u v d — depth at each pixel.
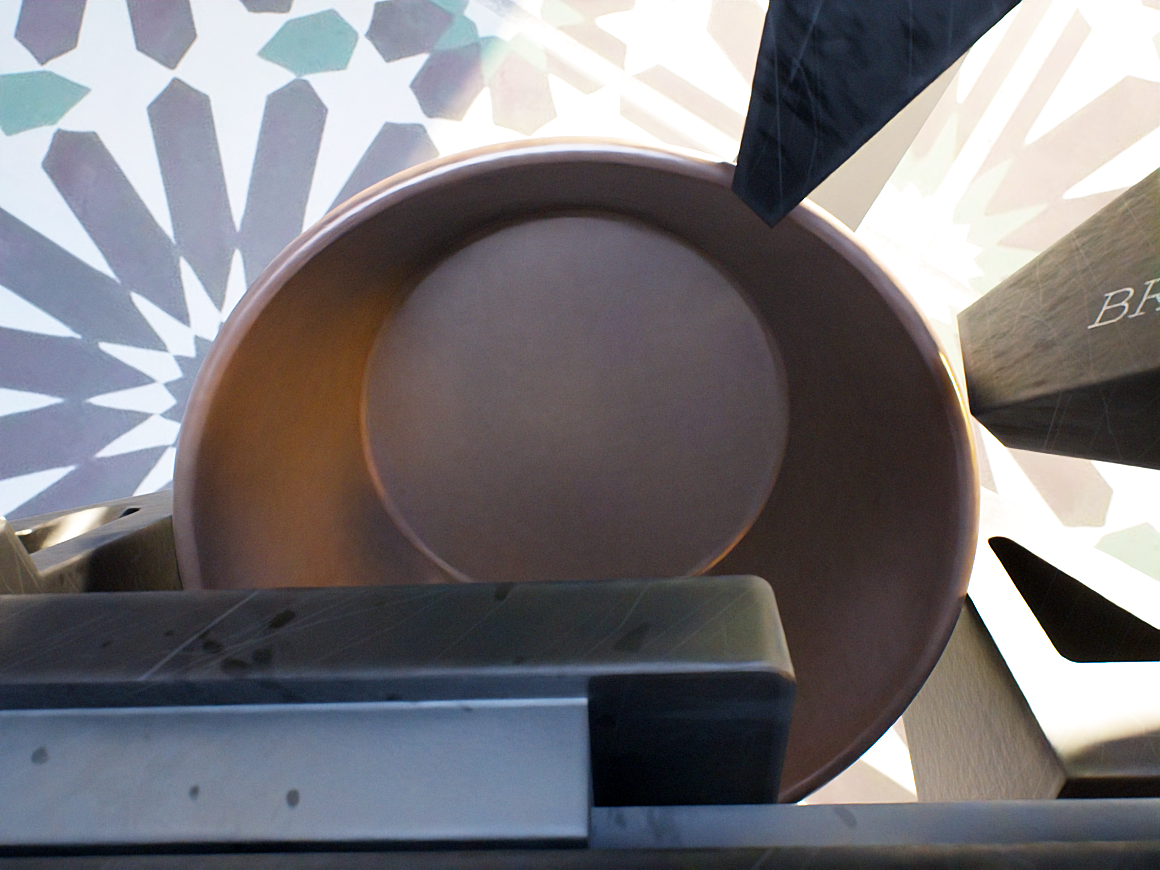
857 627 0.095
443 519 0.123
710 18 0.205
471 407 0.117
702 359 0.115
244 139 0.200
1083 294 0.059
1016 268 0.203
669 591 0.050
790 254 0.082
